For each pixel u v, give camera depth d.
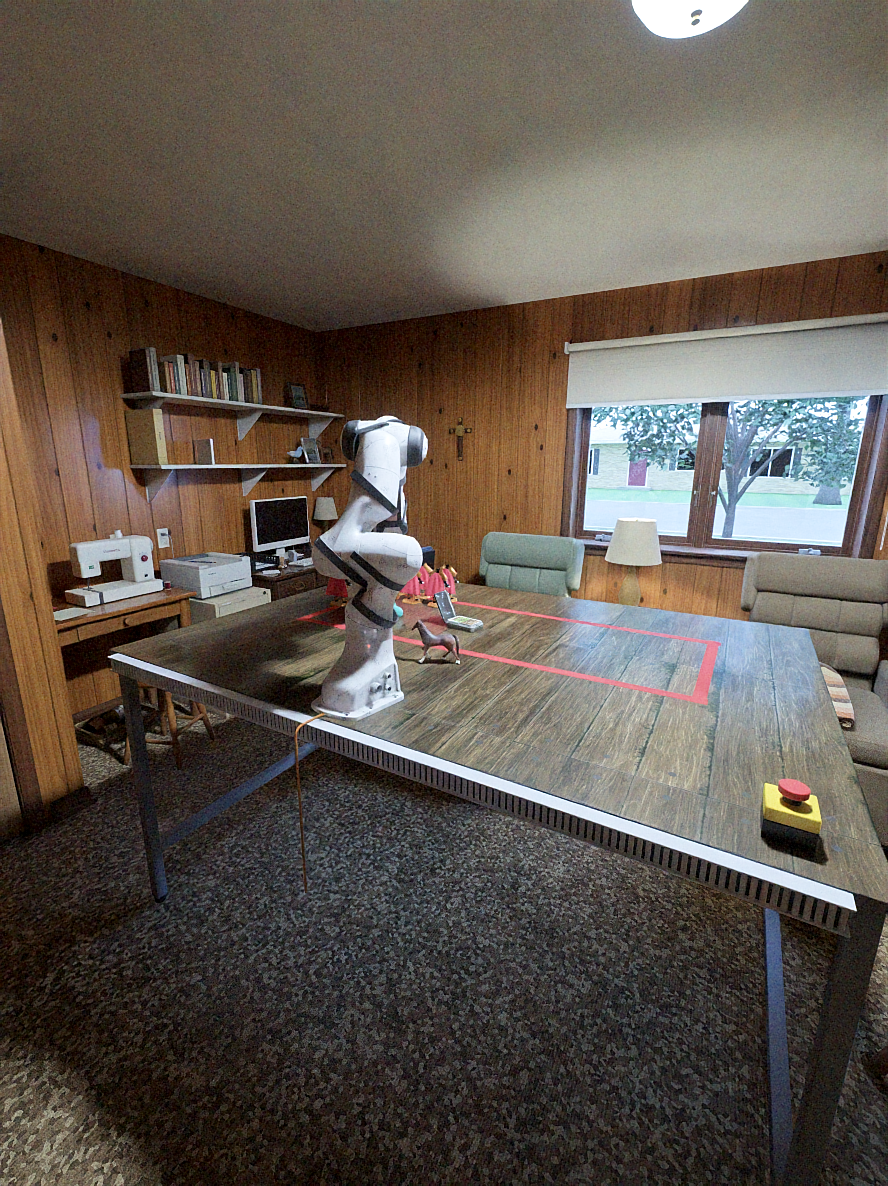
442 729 1.089
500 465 3.635
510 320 3.398
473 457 3.718
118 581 2.792
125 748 2.517
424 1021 1.383
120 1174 1.085
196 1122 1.170
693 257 2.590
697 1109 1.198
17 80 1.399
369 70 1.358
